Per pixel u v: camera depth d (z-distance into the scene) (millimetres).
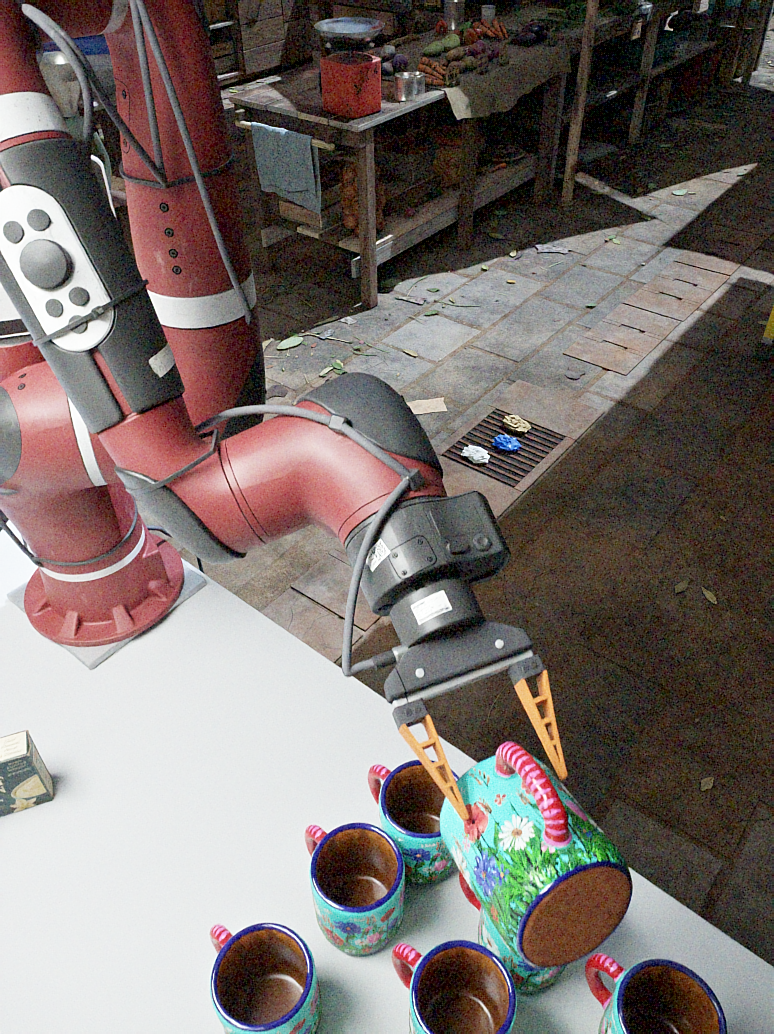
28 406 777
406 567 531
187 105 650
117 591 1030
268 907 798
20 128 519
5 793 849
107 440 572
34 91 530
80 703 979
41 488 832
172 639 1051
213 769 911
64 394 781
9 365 828
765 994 735
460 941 677
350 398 578
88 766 916
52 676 1010
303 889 810
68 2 559
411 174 3742
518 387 2883
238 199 732
